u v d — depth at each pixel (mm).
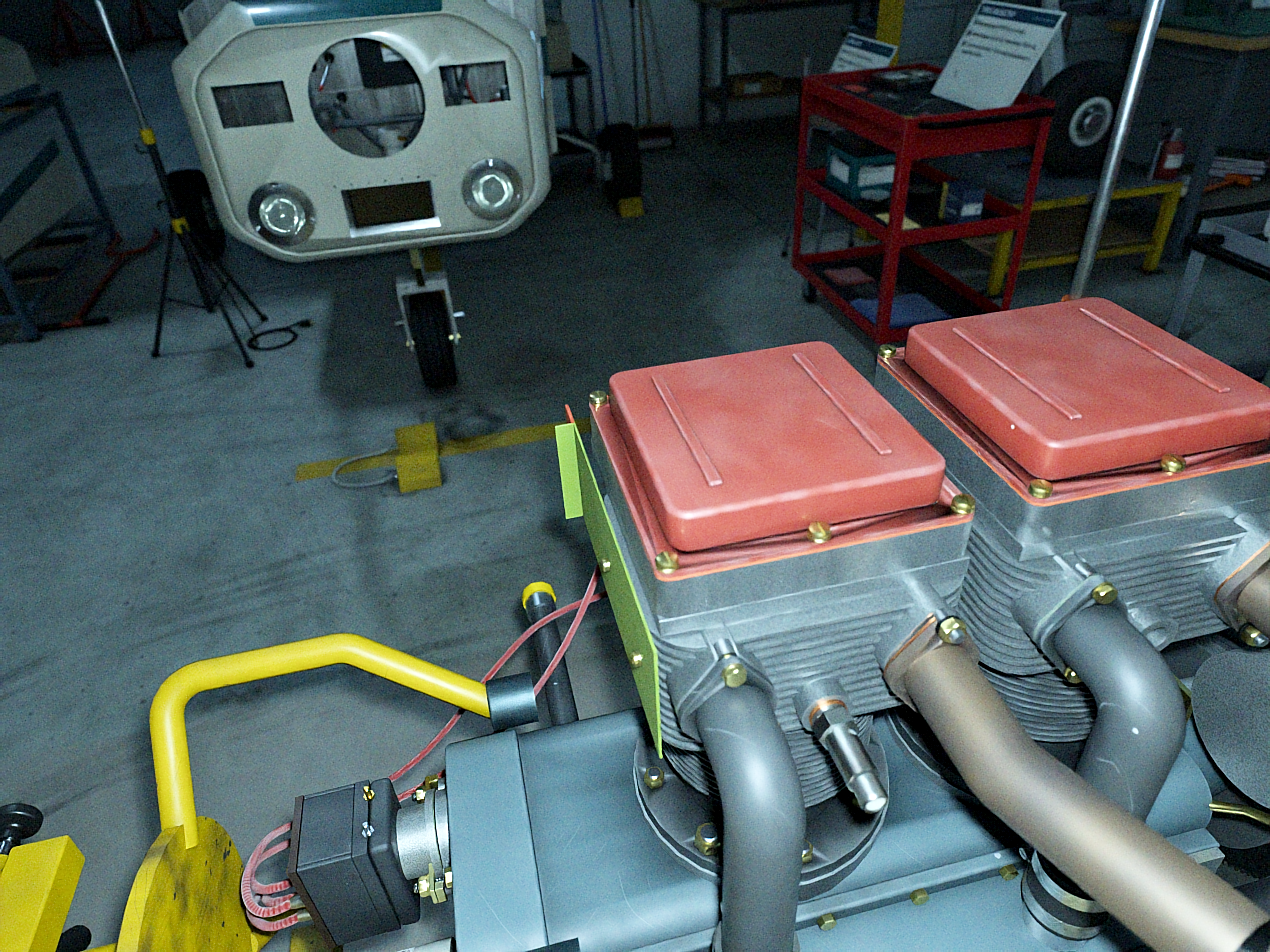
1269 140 4478
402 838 663
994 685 611
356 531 2503
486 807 646
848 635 485
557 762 703
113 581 2373
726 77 5777
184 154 6556
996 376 543
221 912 723
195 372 3430
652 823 642
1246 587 513
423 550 2413
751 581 459
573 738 722
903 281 3461
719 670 446
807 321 3527
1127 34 3863
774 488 456
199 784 1805
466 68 2620
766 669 488
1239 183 3955
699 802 637
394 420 3029
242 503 2653
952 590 489
